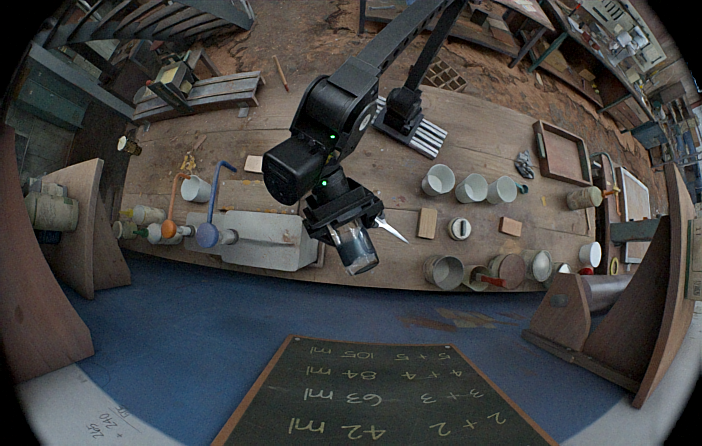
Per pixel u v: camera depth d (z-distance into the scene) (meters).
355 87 0.228
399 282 0.756
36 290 0.063
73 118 1.372
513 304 0.713
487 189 0.677
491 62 1.680
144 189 0.770
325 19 1.701
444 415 0.181
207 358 0.251
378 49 0.234
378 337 0.427
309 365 0.282
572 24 0.838
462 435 0.145
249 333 0.368
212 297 0.533
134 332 0.239
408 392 0.230
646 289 0.126
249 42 1.691
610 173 0.779
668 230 0.090
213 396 0.179
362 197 0.351
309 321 0.484
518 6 0.887
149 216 0.660
